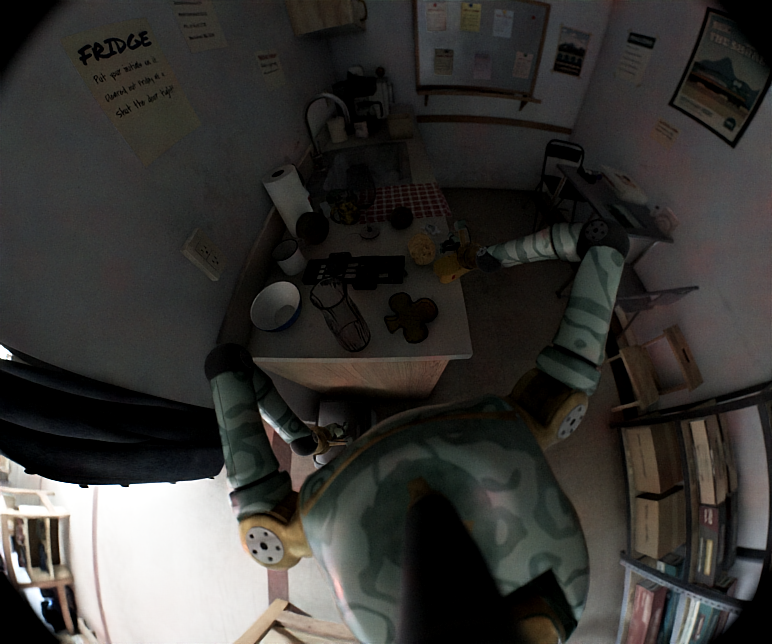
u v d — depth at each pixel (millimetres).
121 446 215
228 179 478
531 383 235
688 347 734
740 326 435
